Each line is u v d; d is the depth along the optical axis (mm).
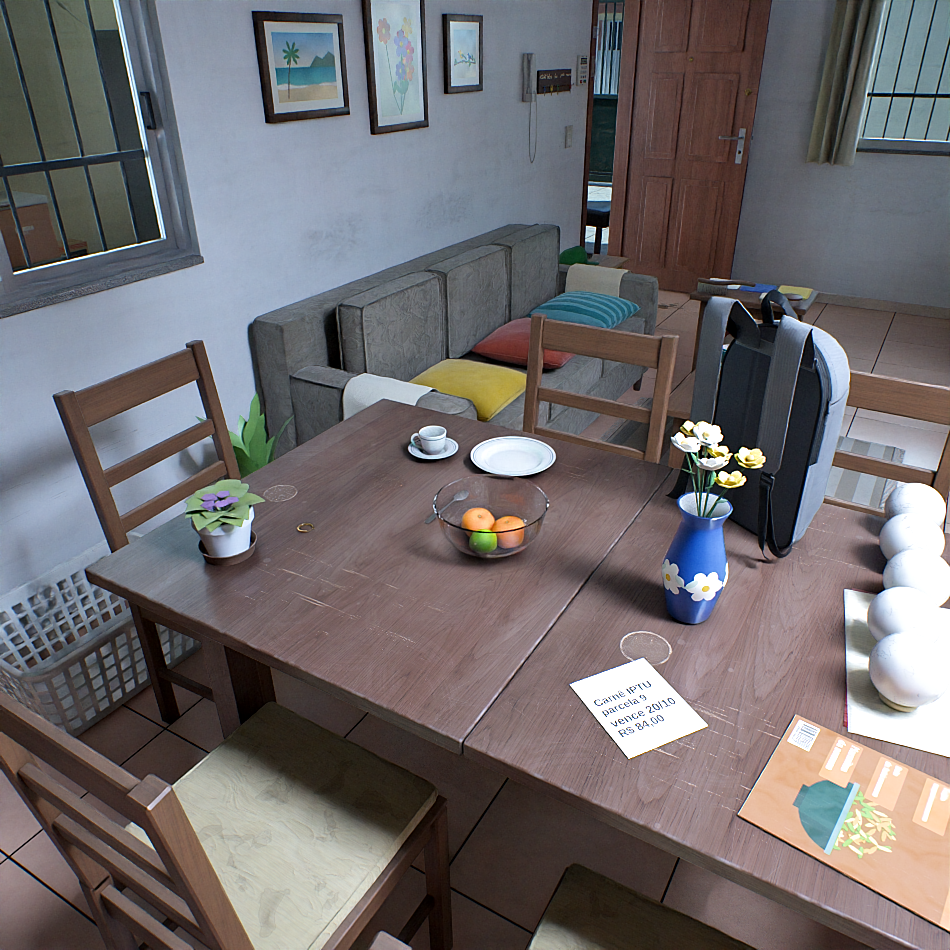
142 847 933
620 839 1765
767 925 1590
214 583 1356
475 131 3671
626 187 5600
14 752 1027
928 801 951
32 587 2191
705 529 1164
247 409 2824
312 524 1522
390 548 1447
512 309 3576
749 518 1478
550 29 4047
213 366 2638
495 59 3671
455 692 1123
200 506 1370
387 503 1591
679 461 2931
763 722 1069
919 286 5096
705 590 1194
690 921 1127
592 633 1234
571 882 1179
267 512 1563
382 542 1465
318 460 1759
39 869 1711
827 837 909
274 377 2721
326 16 2666
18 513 2161
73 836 1084
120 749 2002
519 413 2814
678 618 1250
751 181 5337
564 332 2097
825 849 895
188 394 2574
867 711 1083
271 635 1235
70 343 2173
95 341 2238
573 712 1087
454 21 3291
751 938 1567
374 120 3008
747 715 1080
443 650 1201
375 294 2714
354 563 1406
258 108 2541
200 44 2300
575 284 3898
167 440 1905
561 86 4263
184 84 2286
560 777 991
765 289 3818
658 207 5487
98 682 2211
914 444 3498
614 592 1326
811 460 1325
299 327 2680
